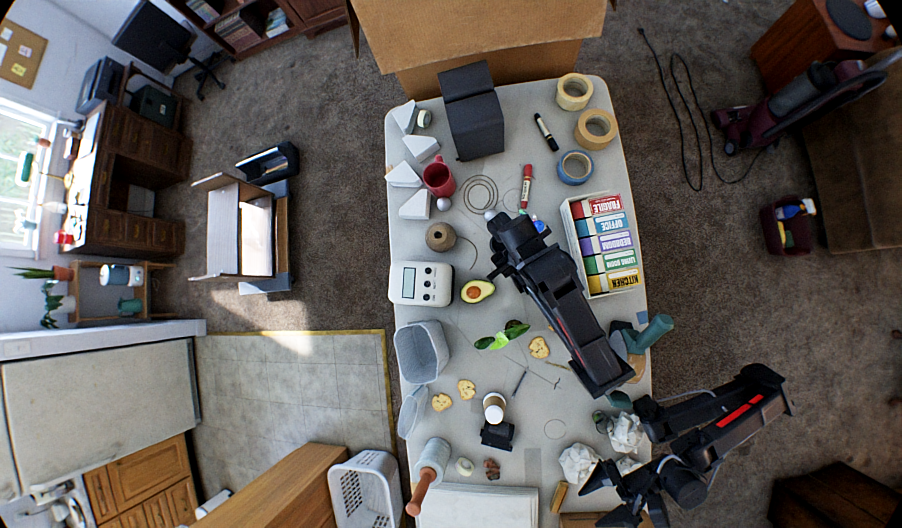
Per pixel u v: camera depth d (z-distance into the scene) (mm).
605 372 420
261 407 1794
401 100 1708
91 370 1210
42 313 1313
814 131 1031
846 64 597
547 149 780
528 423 745
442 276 711
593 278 678
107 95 1495
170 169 1944
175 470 1682
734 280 1256
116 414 1298
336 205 1759
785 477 1087
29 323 1225
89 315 1630
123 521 1225
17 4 933
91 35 1495
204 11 1554
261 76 2005
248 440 1810
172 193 2150
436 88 895
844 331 1072
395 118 835
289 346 1765
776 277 1199
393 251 858
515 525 698
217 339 1914
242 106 2022
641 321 700
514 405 757
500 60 779
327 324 1722
